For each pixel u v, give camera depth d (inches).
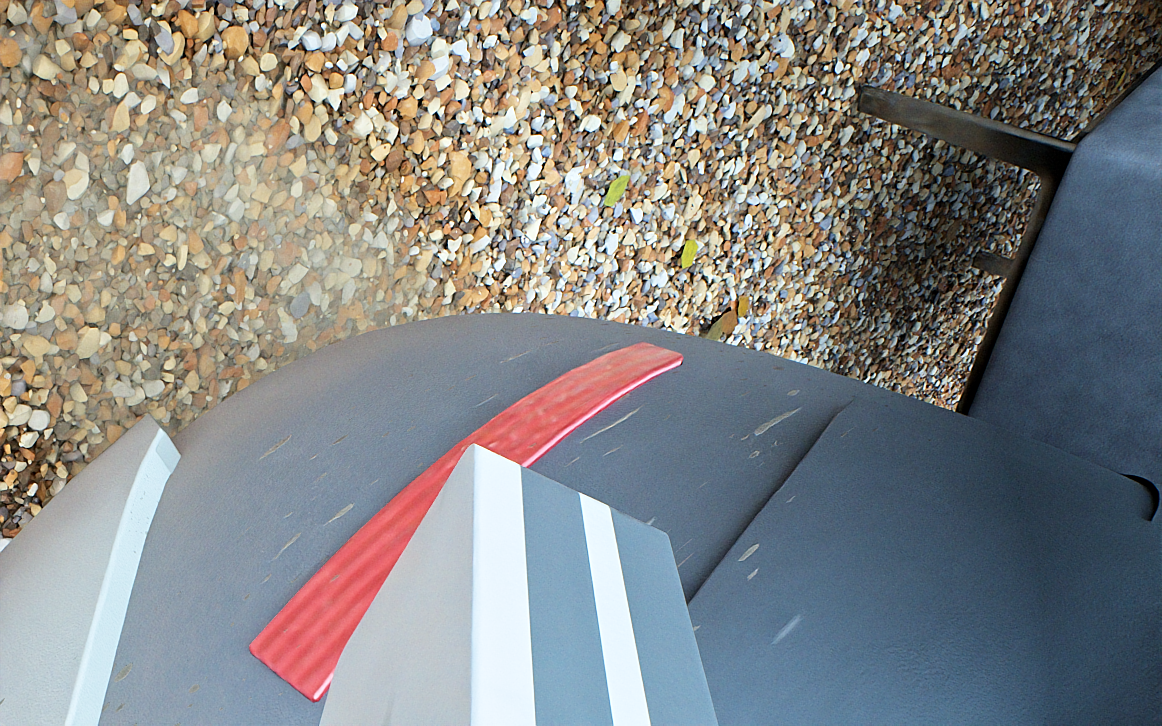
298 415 22.55
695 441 19.35
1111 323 64.70
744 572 16.76
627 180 56.69
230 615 19.30
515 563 2.46
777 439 19.39
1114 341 65.17
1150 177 59.13
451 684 2.17
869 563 16.72
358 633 3.28
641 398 20.53
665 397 20.57
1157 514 19.36
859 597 16.39
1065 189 62.35
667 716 2.23
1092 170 60.84
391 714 2.51
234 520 20.78
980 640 16.11
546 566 2.50
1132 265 62.14
